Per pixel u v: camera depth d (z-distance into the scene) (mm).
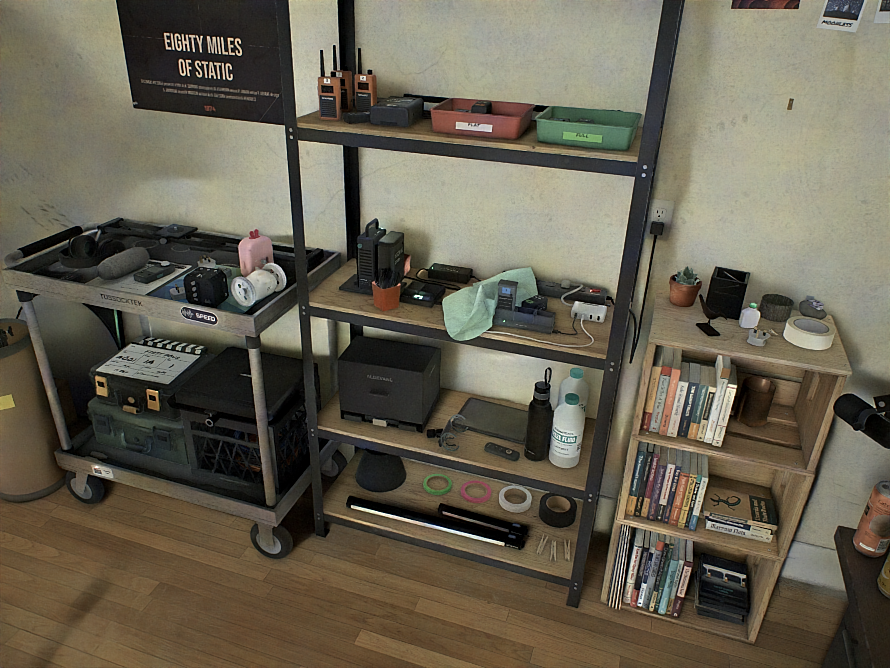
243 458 2227
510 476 2022
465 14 1865
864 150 1704
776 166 1783
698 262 1953
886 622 1241
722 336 1752
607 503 2397
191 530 2411
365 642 2031
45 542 2343
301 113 2145
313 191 2252
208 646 2005
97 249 2171
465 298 1942
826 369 1630
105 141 2432
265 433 2034
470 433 2167
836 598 2224
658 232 1926
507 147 1604
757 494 2132
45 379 2244
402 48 1958
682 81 1767
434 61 1945
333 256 2228
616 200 1951
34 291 2056
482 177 2048
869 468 2056
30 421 2407
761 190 1819
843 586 2238
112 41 2249
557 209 2017
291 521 2464
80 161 2507
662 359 1863
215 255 2314
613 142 1557
